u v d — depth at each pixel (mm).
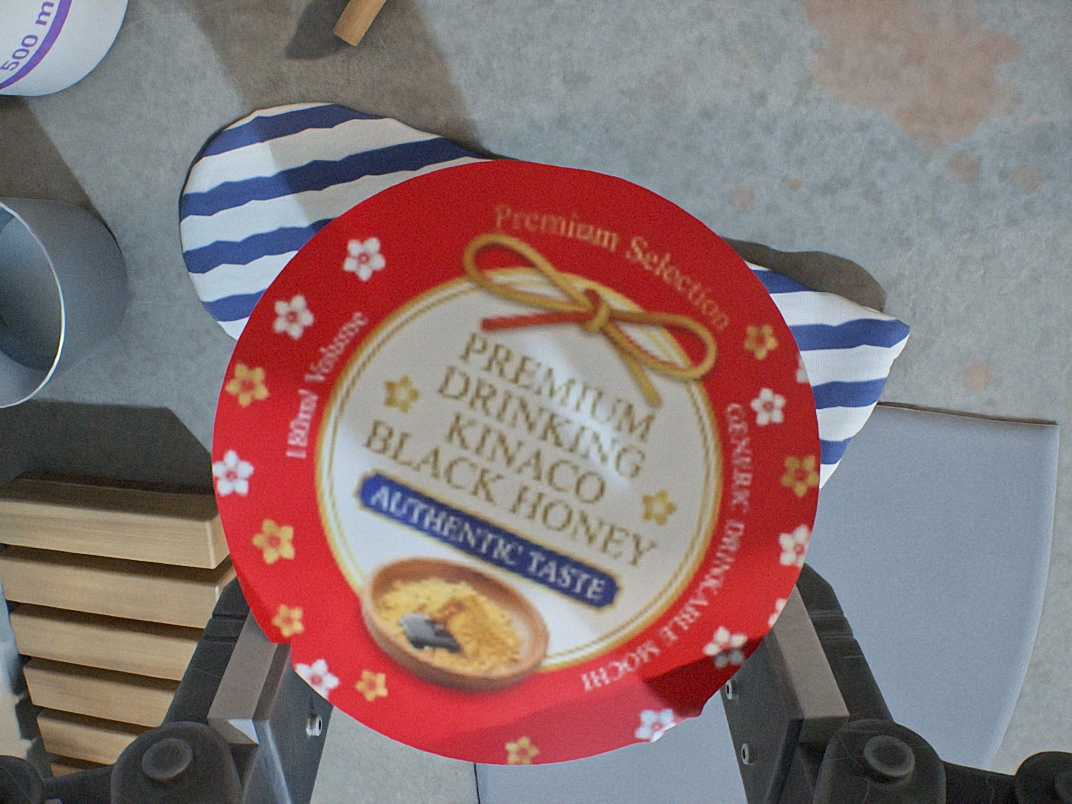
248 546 91
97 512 235
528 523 92
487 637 92
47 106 223
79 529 238
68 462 259
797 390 92
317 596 91
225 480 91
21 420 256
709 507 92
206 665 93
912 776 73
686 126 208
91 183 229
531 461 92
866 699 89
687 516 92
